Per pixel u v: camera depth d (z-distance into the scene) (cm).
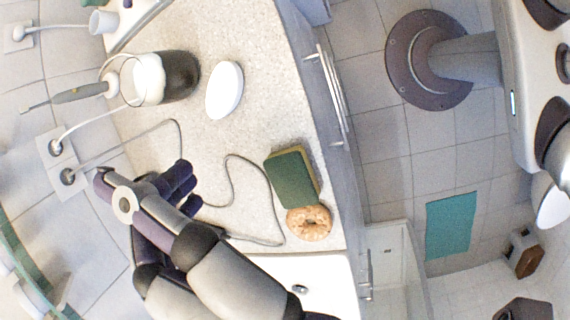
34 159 23.0
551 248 66.8
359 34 92.5
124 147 45.9
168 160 42.6
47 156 25.7
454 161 103.4
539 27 14.7
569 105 14.9
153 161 44.3
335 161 51.2
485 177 99.9
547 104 19.4
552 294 50.2
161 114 38.1
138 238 8.5
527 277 82.6
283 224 40.9
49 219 24.4
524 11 15.1
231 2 26.3
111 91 37.4
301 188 32.6
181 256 7.5
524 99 22.2
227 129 35.5
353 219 67.8
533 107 21.5
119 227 41.0
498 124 85.6
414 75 84.9
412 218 125.9
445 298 118.8
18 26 13.1
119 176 8.7
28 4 14.2
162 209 8.3
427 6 75.3
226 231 46.6
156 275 7.5
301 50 41.1
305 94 30.0
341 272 41.2
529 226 94.2
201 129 36.9
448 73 63.1
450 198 111.7
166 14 29.1
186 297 6.9
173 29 30.1
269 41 27.7
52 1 21.0
